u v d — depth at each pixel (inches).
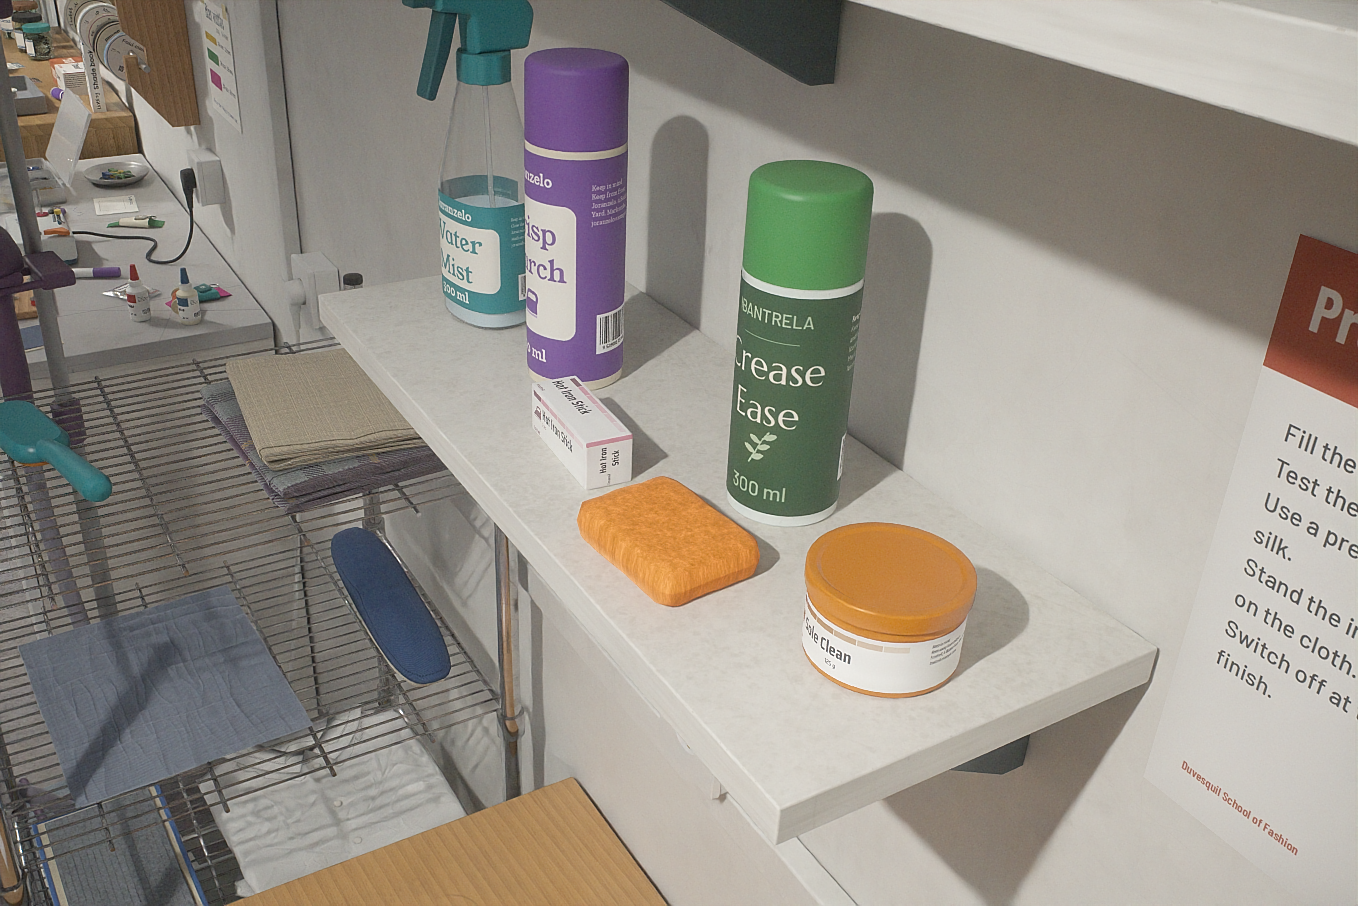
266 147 78.02
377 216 62.19
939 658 23.25
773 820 21.15
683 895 48.29
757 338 26.62
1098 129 23.87
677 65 35.94
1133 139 23.24
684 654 24.35
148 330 83.27
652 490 27.92
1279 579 22.53
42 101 114.69
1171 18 11.39
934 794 32.99
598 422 29.73
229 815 62.86
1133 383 24.48
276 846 61.11
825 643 23.53
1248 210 21.54
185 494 87.79
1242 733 23.97
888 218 29.60
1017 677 24.16
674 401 33.64
